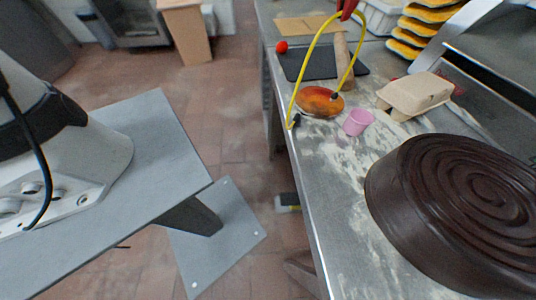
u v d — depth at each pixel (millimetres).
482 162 224
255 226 991
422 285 206
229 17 2592
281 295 815
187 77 2014
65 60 2128
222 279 855
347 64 446
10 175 188
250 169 1240
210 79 1983
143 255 923
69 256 210
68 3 2284
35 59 1774
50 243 219
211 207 1062
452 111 392
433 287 204
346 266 218
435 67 419
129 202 251
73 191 241
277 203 1077
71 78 2035
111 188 265
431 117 382
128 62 2260
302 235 971
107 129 277
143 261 906
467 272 168
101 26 2290
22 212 227
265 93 1263
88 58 2348
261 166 1254
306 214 271
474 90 350
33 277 198
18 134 173
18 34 1657
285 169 1236
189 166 287
